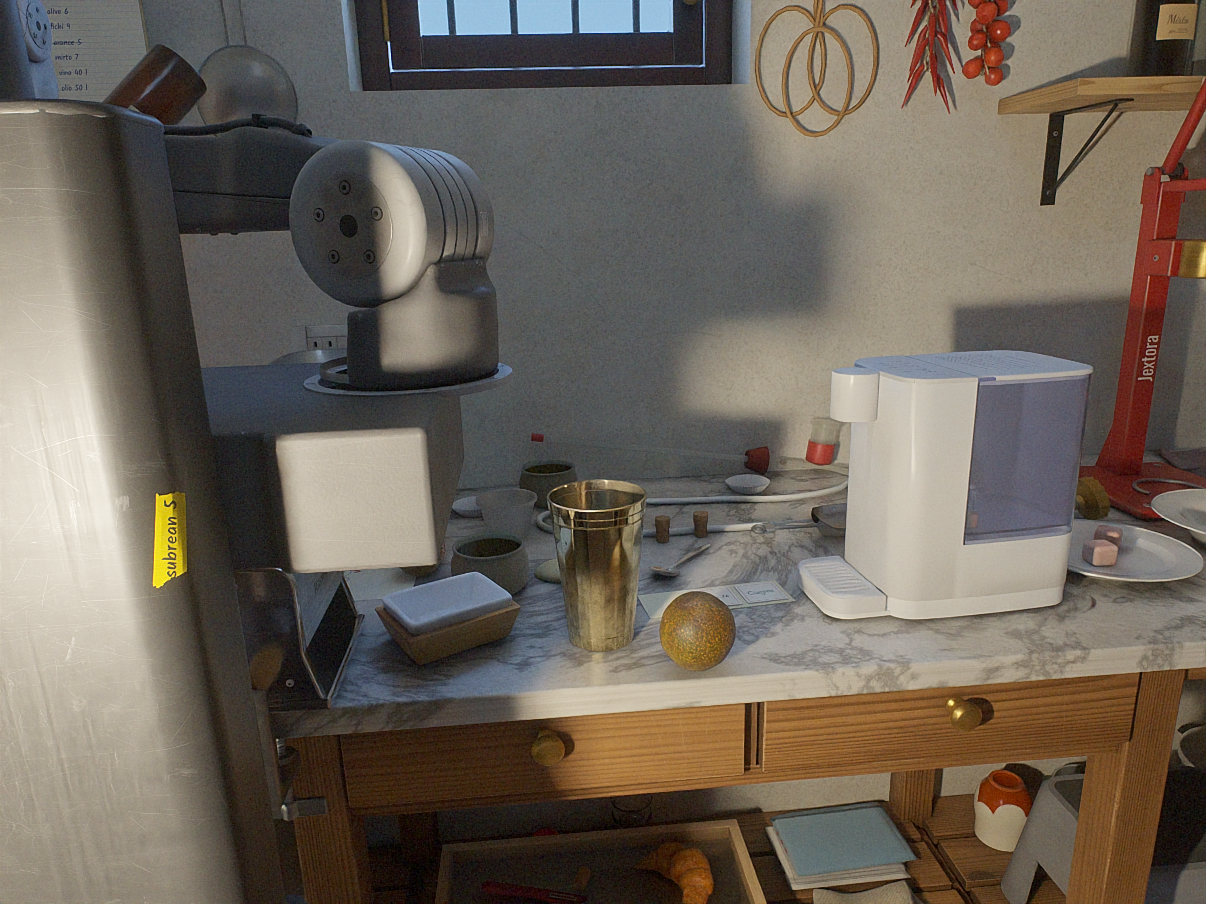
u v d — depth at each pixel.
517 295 1.325
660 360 1.373
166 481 0.368
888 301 1.381
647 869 1.340
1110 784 0.985
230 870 0.421
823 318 1.379
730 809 1.621
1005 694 0.913
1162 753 0.963
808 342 1.388
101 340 0.341
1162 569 0.974
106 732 0.384
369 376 0.535
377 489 0.447
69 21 1.134
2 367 0.338
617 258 1.324
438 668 0.823
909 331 1.398
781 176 1.313
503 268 1.312
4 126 0.315
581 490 0.879
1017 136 1.329
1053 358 0.908
